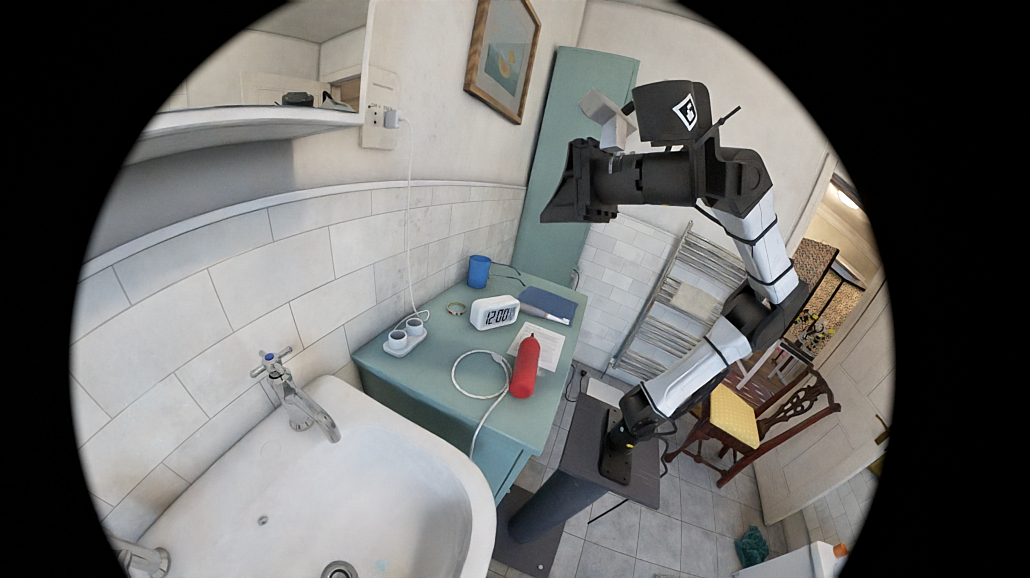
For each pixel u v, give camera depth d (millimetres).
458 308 744
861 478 551
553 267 1282
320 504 385
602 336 1801
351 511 403
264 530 283
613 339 1773
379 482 450
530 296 880
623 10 548
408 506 430
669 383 376
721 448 1463
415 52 283
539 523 761
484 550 288
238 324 273
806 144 506
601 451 496
